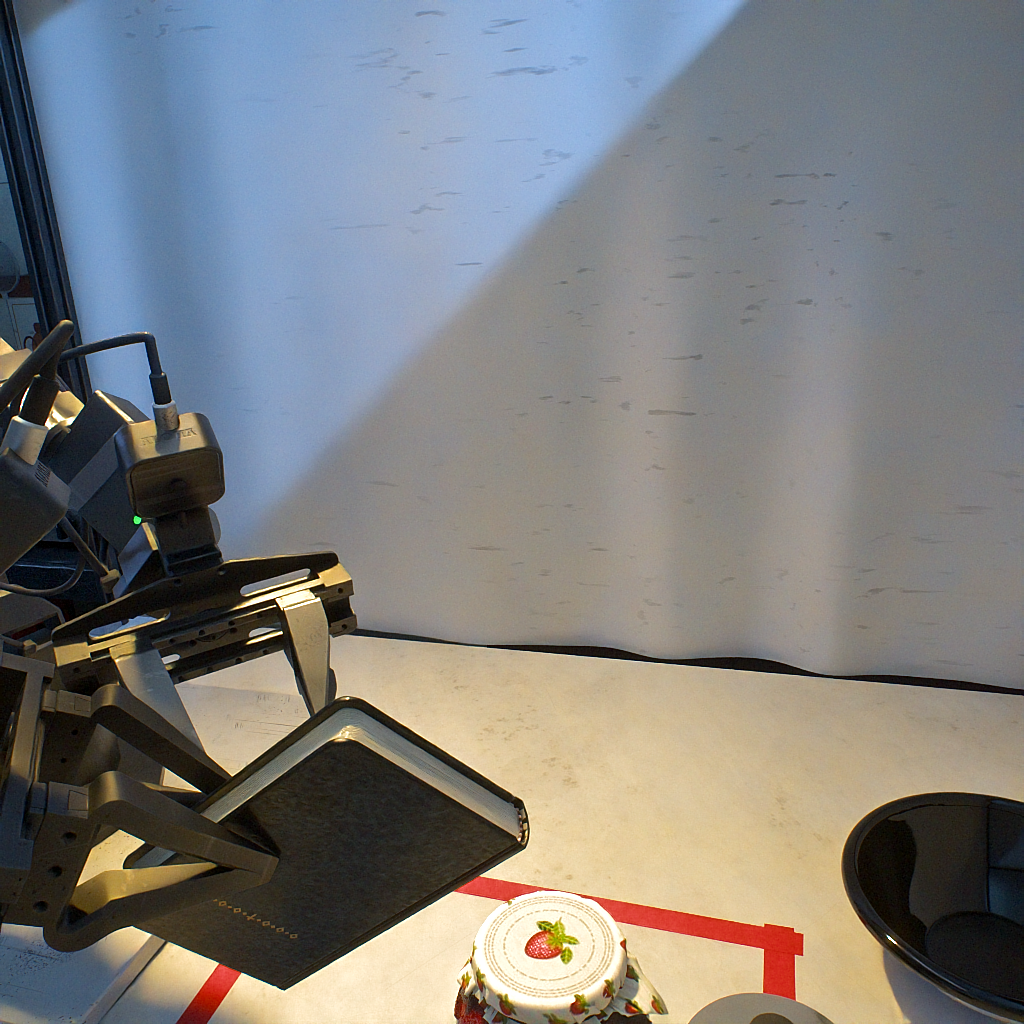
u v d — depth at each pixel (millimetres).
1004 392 828
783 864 689
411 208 916
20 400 475
